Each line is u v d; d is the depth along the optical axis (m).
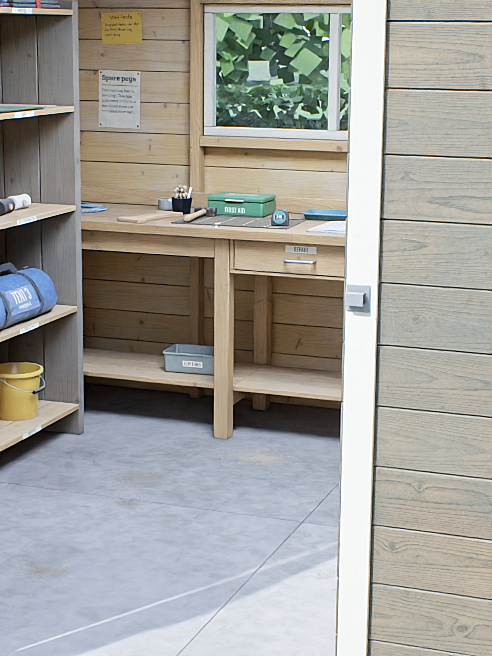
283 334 6.366
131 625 4.026
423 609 3.170
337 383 5.934
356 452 3.136
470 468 3.067
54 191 5.722
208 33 6.177
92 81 6.448
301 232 5.560
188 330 6.526
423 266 3.015
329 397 5.738
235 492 5.191
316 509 5.015
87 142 6.515
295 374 6.082
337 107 6.059
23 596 4.224
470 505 3.083
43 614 4.096
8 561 4.500
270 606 4.168
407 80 2.949
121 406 6.356
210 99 6.234
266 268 5.646
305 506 5.045
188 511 4.982
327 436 5.917
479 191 2.941
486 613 3.120
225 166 6.304
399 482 3.129
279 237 5.559
